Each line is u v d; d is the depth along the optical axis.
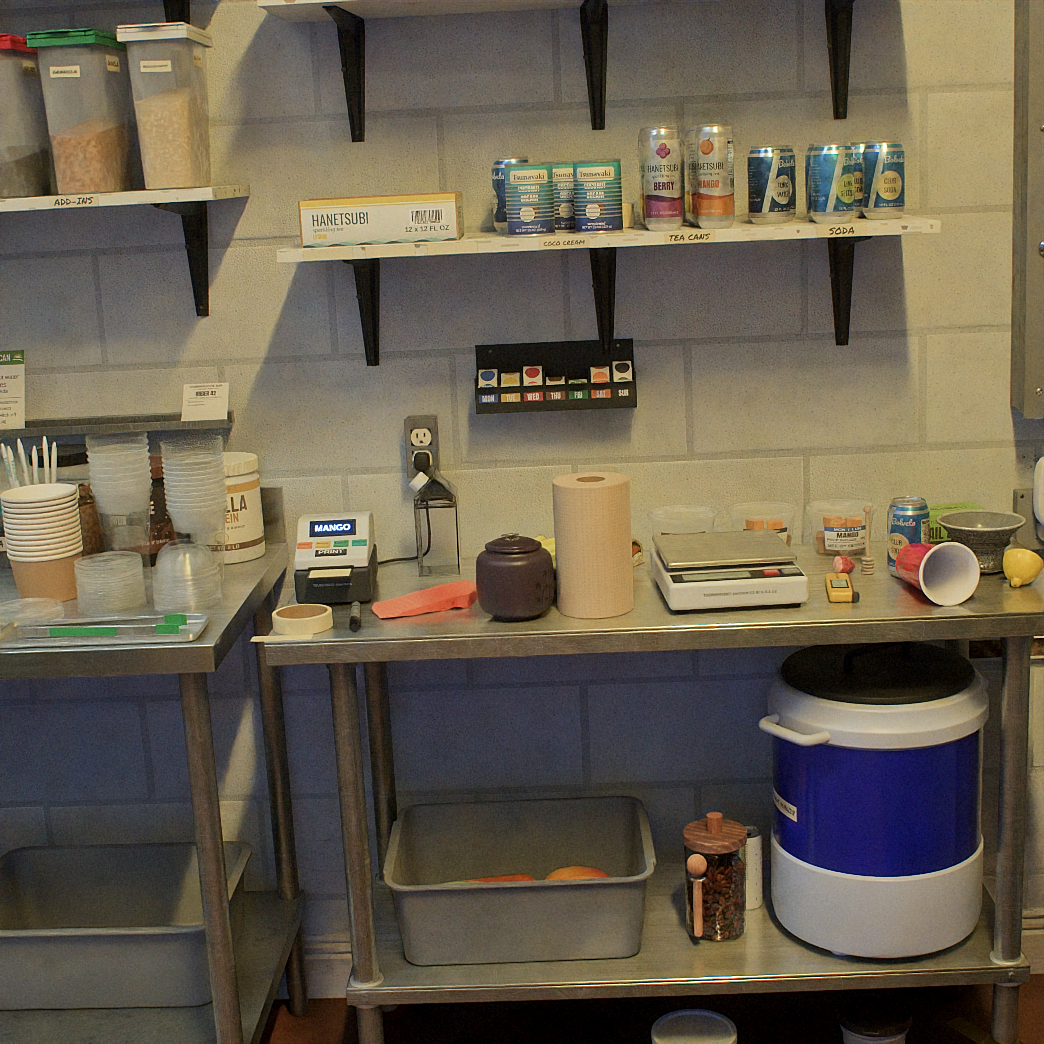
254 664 2.880
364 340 2.741
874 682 2.430
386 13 2.549
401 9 2.497
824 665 2.522
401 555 2.827
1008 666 2.346
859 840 2.417
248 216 2.702
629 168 2.670
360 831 2.427
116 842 2.965
